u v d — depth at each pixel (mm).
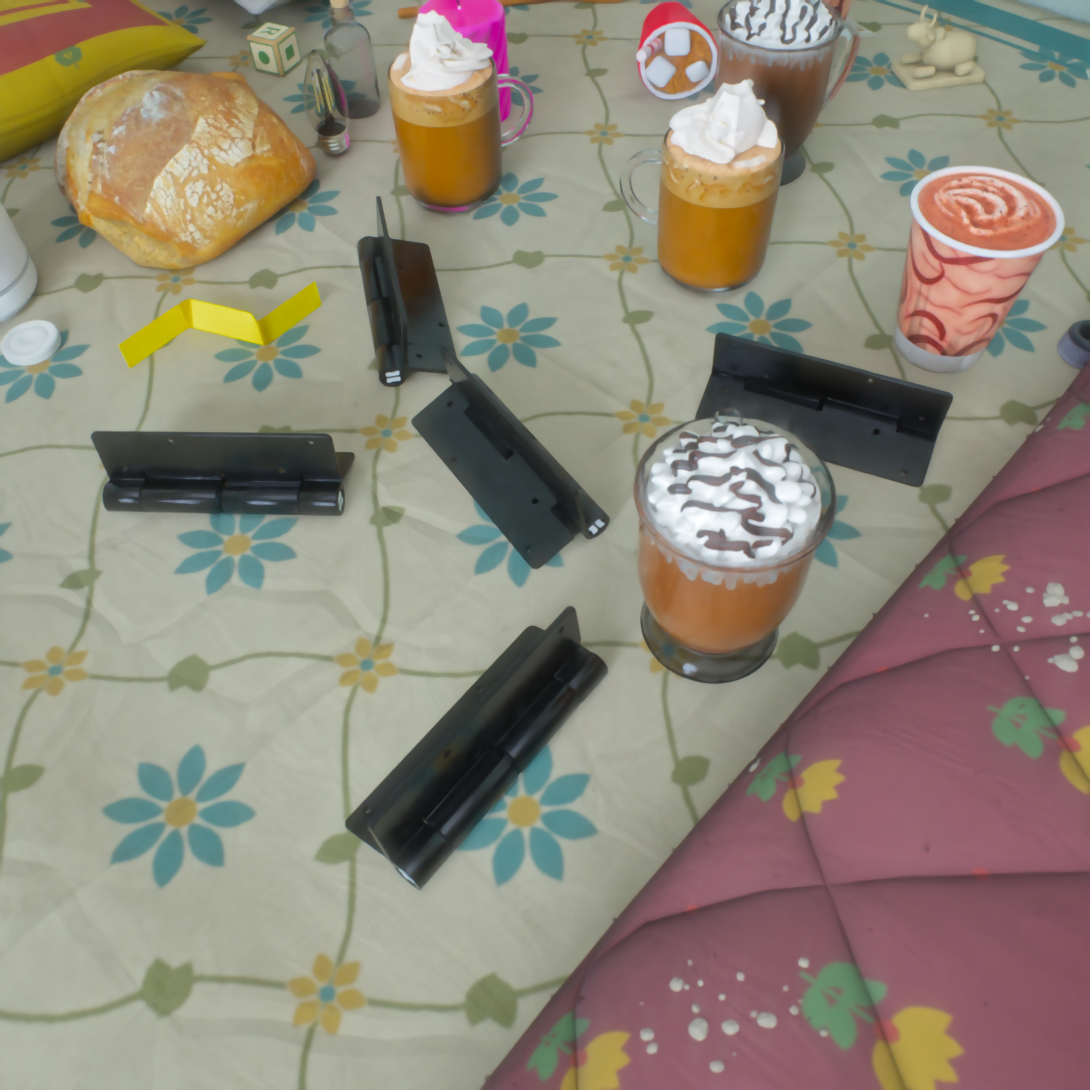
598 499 596
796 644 532
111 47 823
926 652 396
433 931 448
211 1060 409
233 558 578
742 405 625
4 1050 421
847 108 847
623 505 593
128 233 723
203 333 698
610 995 329
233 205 716
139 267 747
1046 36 916
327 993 430
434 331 680
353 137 844
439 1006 428
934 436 597
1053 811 338
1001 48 904
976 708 371
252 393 660
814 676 520
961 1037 296
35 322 700
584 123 845
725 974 322
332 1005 427
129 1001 422
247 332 687
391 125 853
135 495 587
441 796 463
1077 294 694
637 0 978
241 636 546
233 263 745
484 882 461
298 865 467
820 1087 293
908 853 338
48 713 512
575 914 451
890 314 687
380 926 450
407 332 625
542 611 550
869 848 342
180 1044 412
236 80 761
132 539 590
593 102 865
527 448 564
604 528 578
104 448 578
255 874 463
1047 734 357
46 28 809
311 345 687
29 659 535
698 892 348
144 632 550
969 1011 301
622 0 972
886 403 593
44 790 481
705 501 428
